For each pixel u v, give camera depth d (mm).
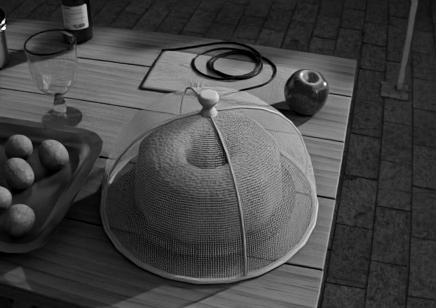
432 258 1774
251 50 1232
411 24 2299
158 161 806
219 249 793
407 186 2032
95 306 738
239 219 735
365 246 1821
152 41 1262
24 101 1091
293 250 803
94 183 918
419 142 2225
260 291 759
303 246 819
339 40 2833
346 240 1842
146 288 762
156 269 777
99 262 795
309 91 1012
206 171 792
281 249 815
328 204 883
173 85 1124
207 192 730
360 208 1951
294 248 806
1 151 975
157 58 1202
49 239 797
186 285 767
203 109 788
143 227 823
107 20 2993
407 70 2631
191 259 749
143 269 787
